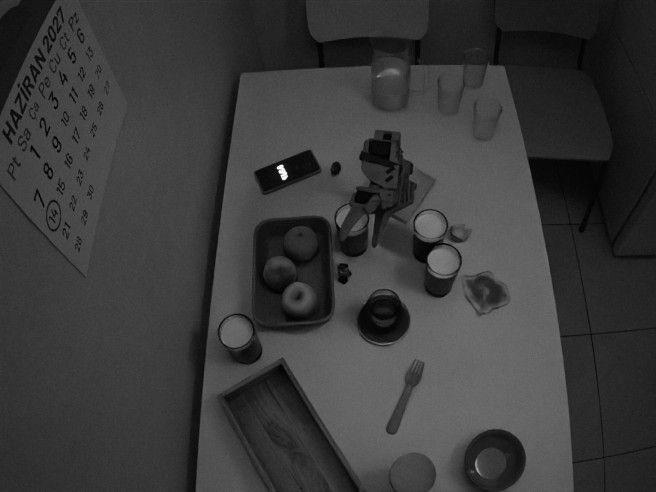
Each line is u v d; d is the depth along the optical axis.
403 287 1.197
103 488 0.702
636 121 1.657
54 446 0.590
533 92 1.815
